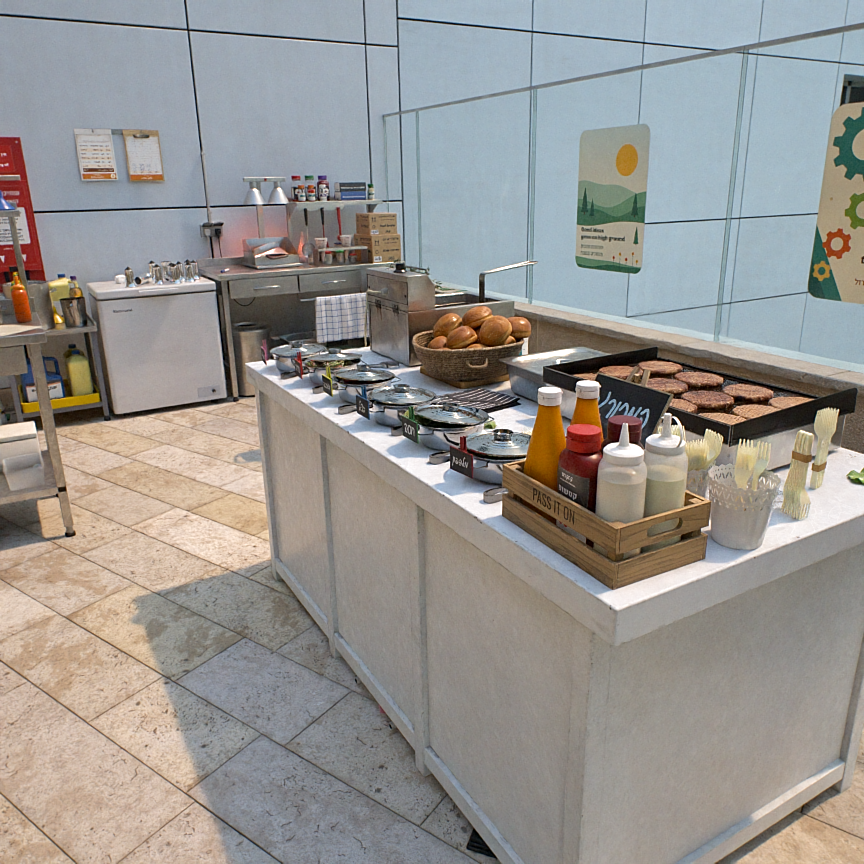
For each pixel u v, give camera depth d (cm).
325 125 560.3
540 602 130.4
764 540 127.9
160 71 495.0
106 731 205.0
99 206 497.8
